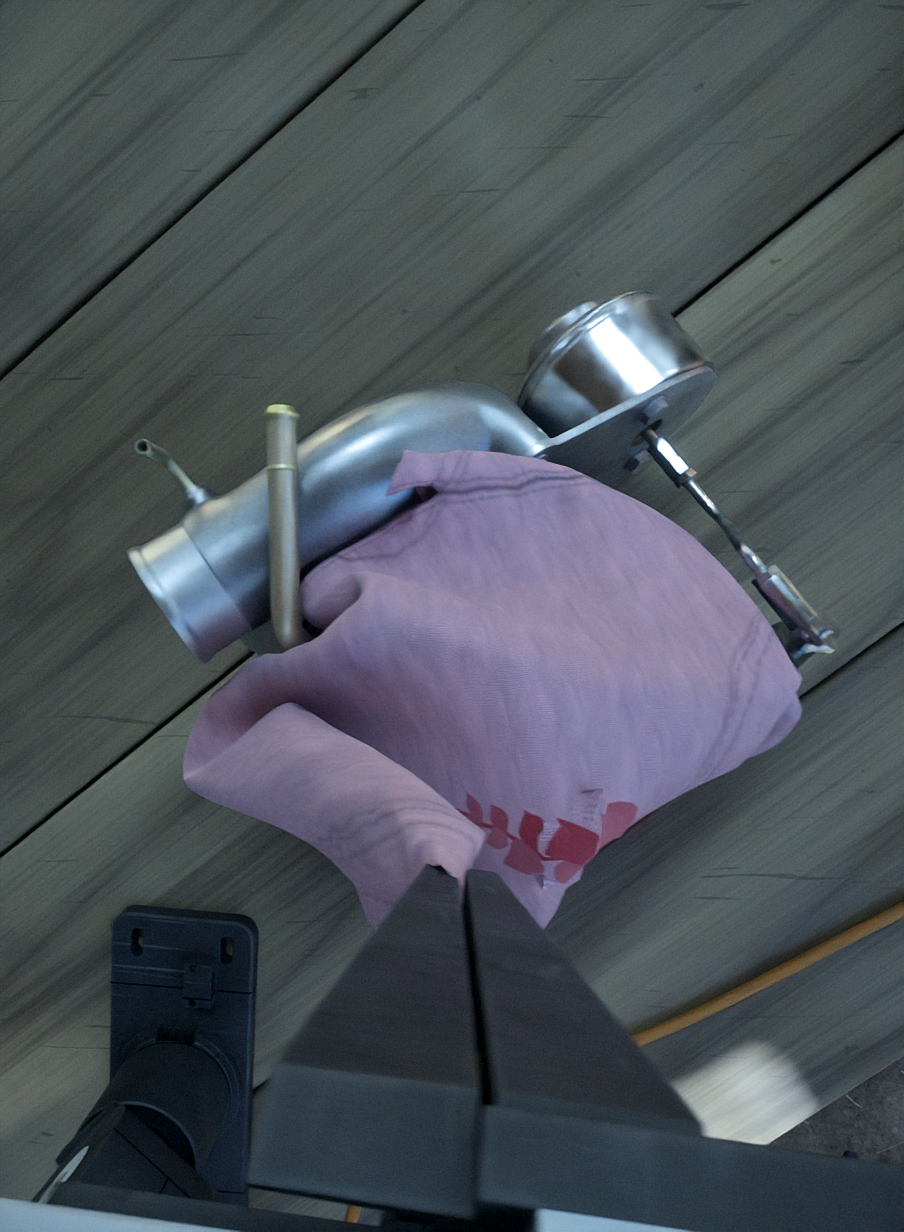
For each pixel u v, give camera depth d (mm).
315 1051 78
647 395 293
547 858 216
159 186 393
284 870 429
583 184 382
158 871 433
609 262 386
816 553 395
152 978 429
